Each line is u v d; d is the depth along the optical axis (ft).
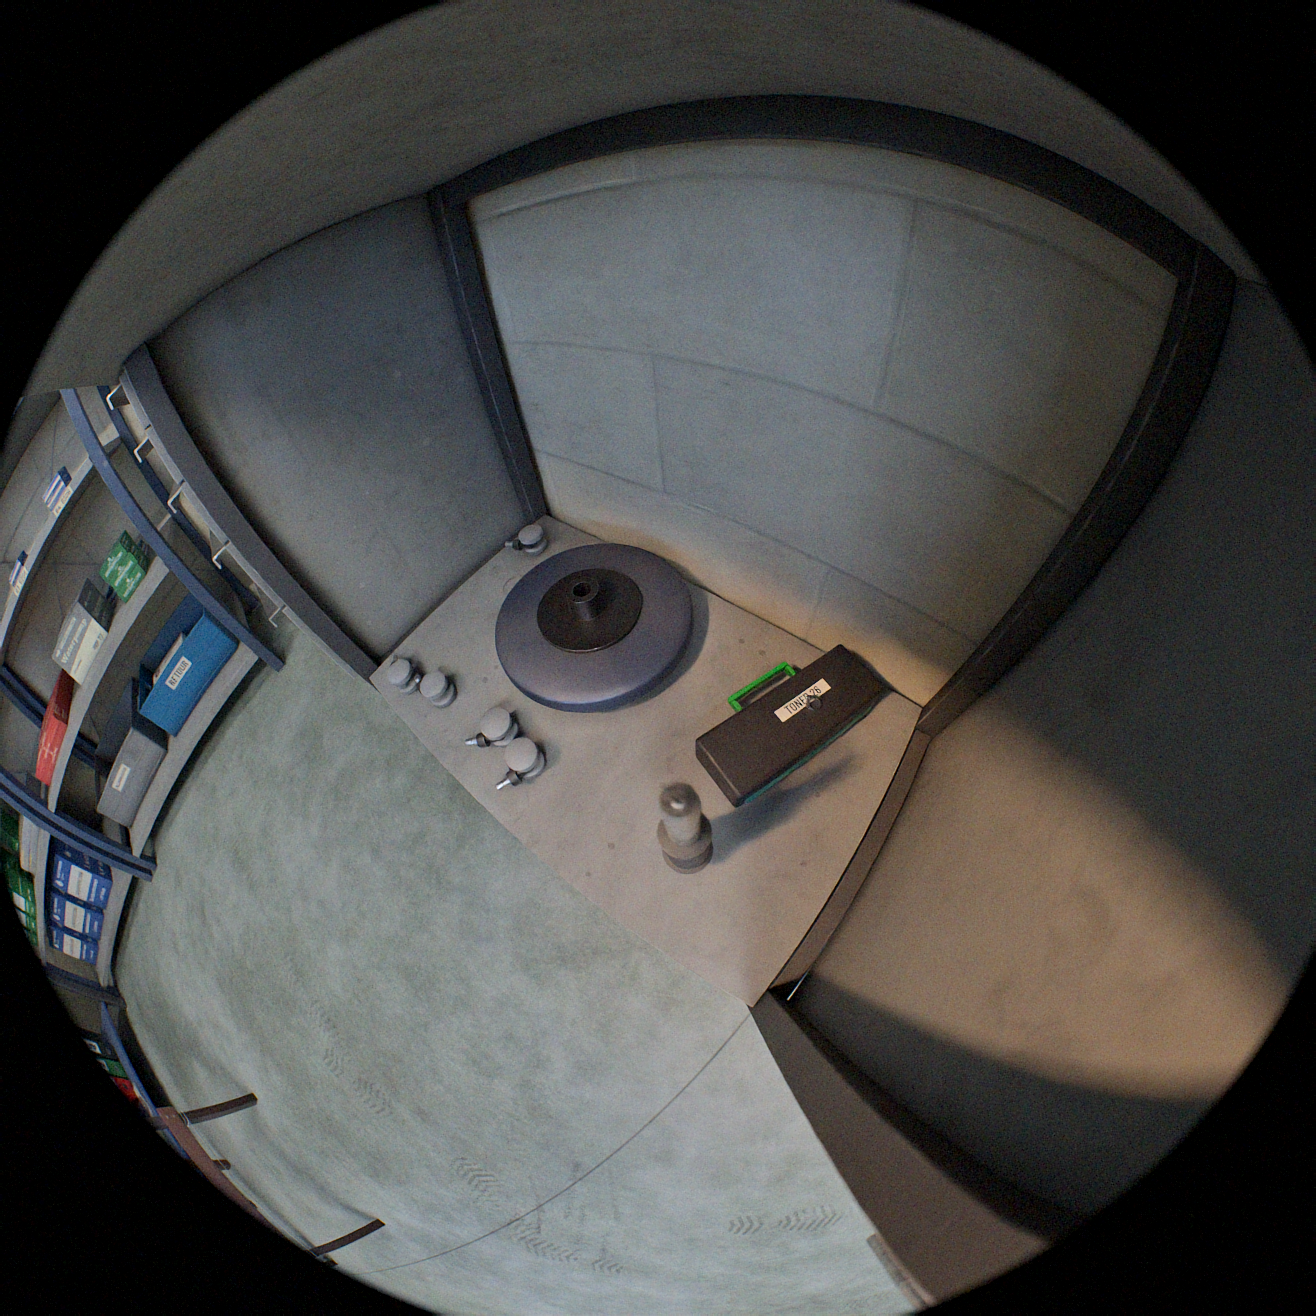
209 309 0.574
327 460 1.603
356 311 1.236
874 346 1.078
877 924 1.292
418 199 0.998
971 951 0.679
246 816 2.330
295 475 1.485
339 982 1.746
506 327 1.872
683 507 2.294
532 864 2.277
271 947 1.776
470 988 1.851
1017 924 0.592
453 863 2.268
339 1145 0.885
